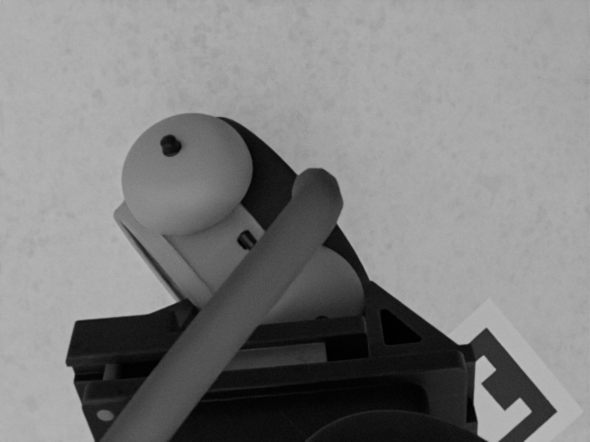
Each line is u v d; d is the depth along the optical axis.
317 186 0.105
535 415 0.489
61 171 0.448
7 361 0.460
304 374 0.230
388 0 0.449
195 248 0.292
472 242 0.471
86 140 0.447
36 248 0.453
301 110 0.454
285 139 0.455
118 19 0.439
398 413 0.162
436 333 0.272
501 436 0.489
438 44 0.455
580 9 0.458
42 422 0.466
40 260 0.454
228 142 0.280
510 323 0.480
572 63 0.462
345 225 0.464
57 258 0.454
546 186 0.470
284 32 0.447
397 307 0.285
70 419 0.467
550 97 0.464
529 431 0.490
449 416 0.237
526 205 0.471
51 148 0.446
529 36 0.458
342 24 0.449
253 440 0.218
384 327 0.290
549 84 0.463
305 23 0.447
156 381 0.096
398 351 0.267
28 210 0.449
